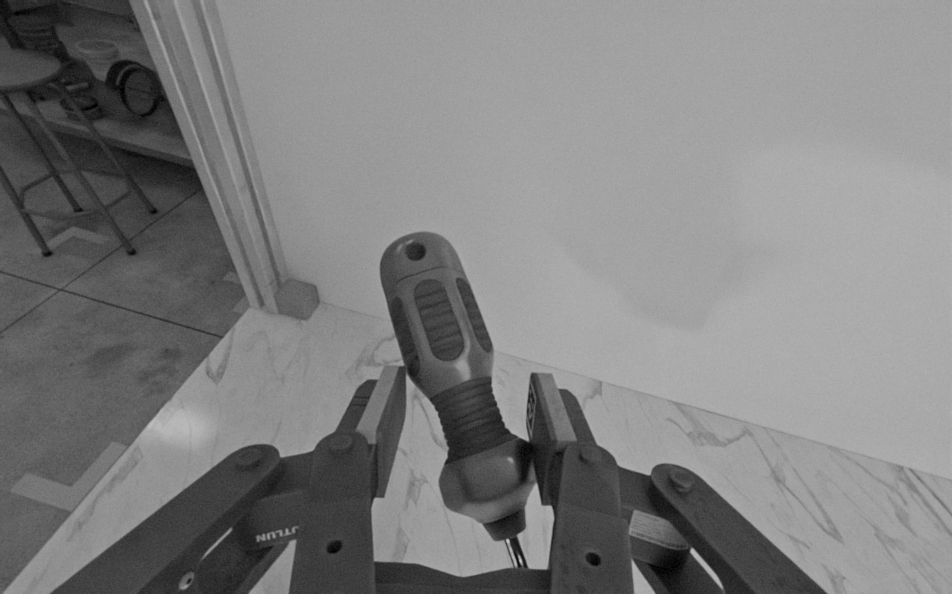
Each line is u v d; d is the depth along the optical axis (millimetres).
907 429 459
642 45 263
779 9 236
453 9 273
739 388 476
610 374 514
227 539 90
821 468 490
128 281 1531
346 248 462
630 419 496
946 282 328
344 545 63
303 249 480
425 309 131
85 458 1108
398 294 137
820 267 344
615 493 83
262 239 444
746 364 446
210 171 376
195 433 408
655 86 278
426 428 449
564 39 271
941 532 457
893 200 294
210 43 313
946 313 347
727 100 274
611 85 283
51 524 999
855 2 226
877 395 433
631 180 328
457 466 117
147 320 1429
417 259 153
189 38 291
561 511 72
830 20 234
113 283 1514
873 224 309
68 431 1147
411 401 468
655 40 260
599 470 89
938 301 341
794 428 505
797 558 414
